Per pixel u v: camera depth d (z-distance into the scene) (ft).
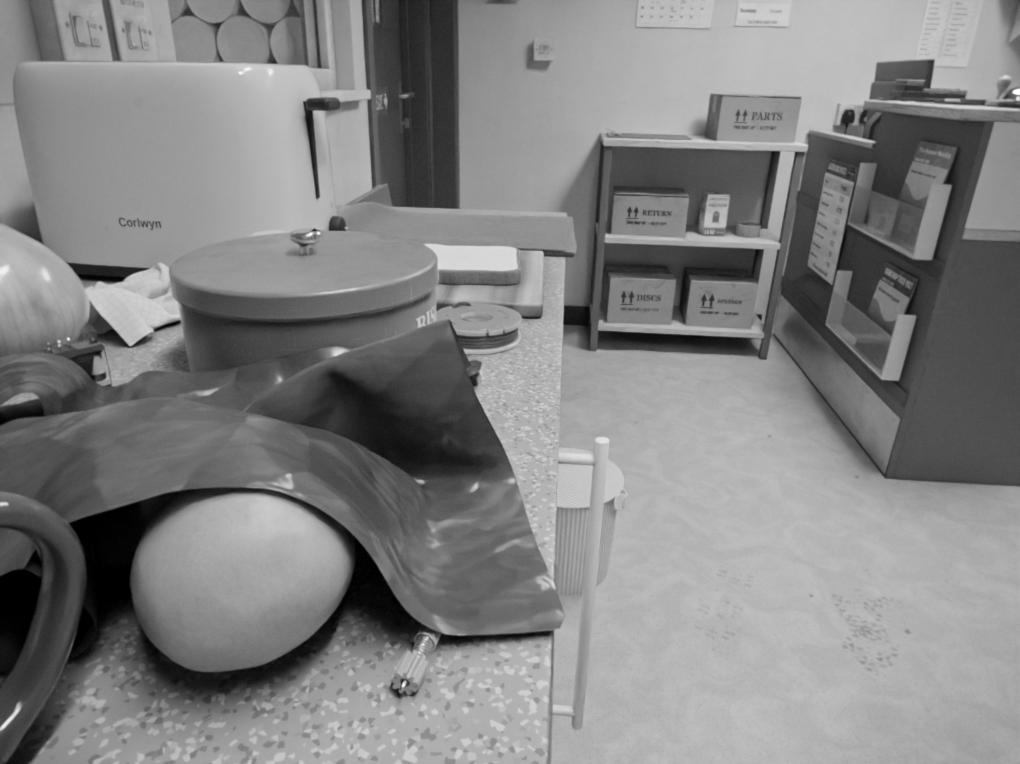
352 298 1.282
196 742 0.674
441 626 0.786
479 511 1.029
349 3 6.010
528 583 0.867
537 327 1.814
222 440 0.745
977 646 4.823
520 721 0.705
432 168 9.905
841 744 4.091
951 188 5.938
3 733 0.597
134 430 0.772
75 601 0.640
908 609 5.159
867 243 7.548
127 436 0.764
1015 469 6.699
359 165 6.560
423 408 1.013
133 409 0.814
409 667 0.727
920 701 4.384
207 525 0.663
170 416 0.793
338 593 0.724
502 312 1.749
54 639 0.633
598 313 9.690
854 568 5.590
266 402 0.996
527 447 1.227
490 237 2.723
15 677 0.629
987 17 8.789
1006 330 6.153
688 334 9.704
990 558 5.731
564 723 4.202
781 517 6.233
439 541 0.961
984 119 5.480
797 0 8.911
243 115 1.890
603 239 9.261
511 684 0.748
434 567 0.897
